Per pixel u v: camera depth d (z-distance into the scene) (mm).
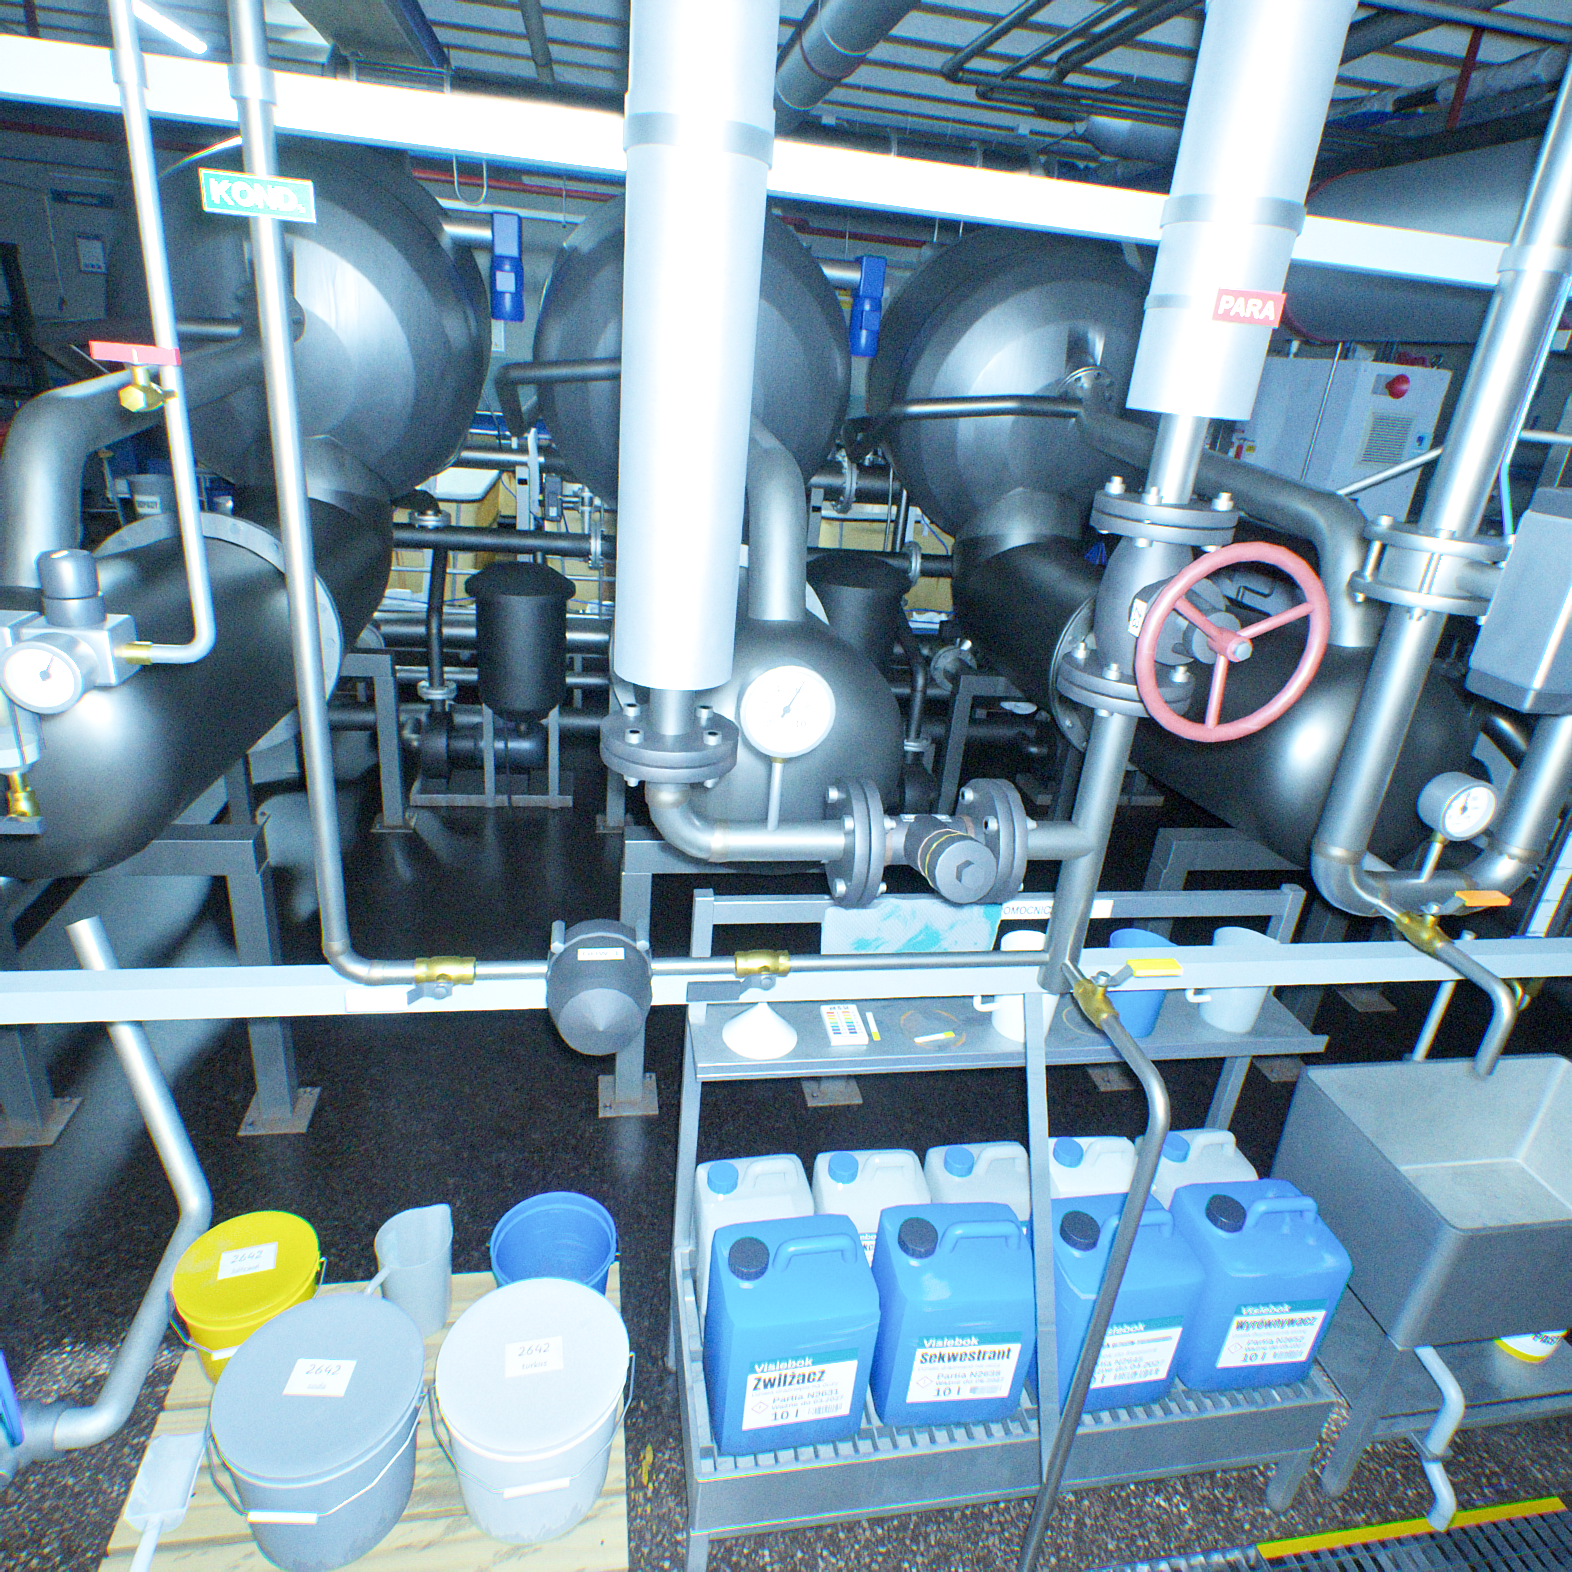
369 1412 1441
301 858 3590
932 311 3806
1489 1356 1930
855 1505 1561
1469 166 2781
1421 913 1361
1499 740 3545
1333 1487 1811
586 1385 1508
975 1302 1467
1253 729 1004
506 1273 1880
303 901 3334
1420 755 2230
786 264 3473
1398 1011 3325
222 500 7685
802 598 2084
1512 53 3944
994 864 1066
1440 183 2841
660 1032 2877
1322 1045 1720
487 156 914
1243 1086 2892
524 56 5324
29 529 1788
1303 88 889
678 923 3422
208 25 5365
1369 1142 1735
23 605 1709
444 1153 2388
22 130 6605
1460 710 2267
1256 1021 1774
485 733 3968
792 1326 1407
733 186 847
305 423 3411
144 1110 1926
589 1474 1530
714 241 857
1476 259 1090
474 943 3202
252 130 809
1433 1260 1602
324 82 855
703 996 1171
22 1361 1835
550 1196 1912
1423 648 1185
